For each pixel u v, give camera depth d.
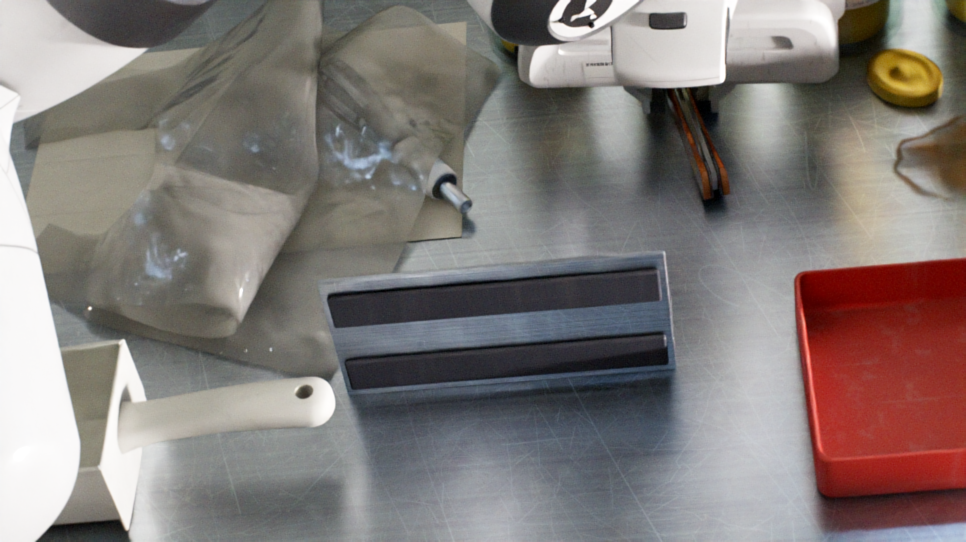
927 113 1.314
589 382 1.197
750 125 1.328
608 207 1.294
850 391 1.163
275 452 1.193
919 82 1.321
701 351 1.202
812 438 1.125
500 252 1.280
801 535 1.104
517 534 1.129
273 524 1.157
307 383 1.151
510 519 1.137
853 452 1.133
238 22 1.473
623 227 1.280
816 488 1.124
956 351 1.173
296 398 1.145
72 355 1.196
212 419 1.148
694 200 1.288
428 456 1.176
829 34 1.235
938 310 1.195
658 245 1.266
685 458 1.150
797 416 1.160
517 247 1.281
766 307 1.219
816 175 1.289
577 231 1.283
